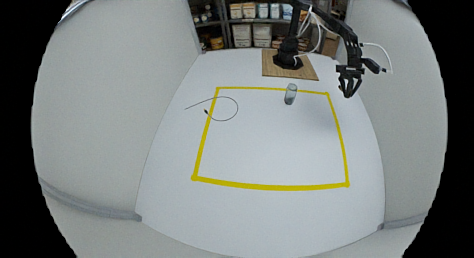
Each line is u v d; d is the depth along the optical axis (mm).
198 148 515
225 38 1241
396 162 247
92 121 231
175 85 721
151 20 391
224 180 438
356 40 235
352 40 239
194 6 1065
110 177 291
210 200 402
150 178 456
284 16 947
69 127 132
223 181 436
